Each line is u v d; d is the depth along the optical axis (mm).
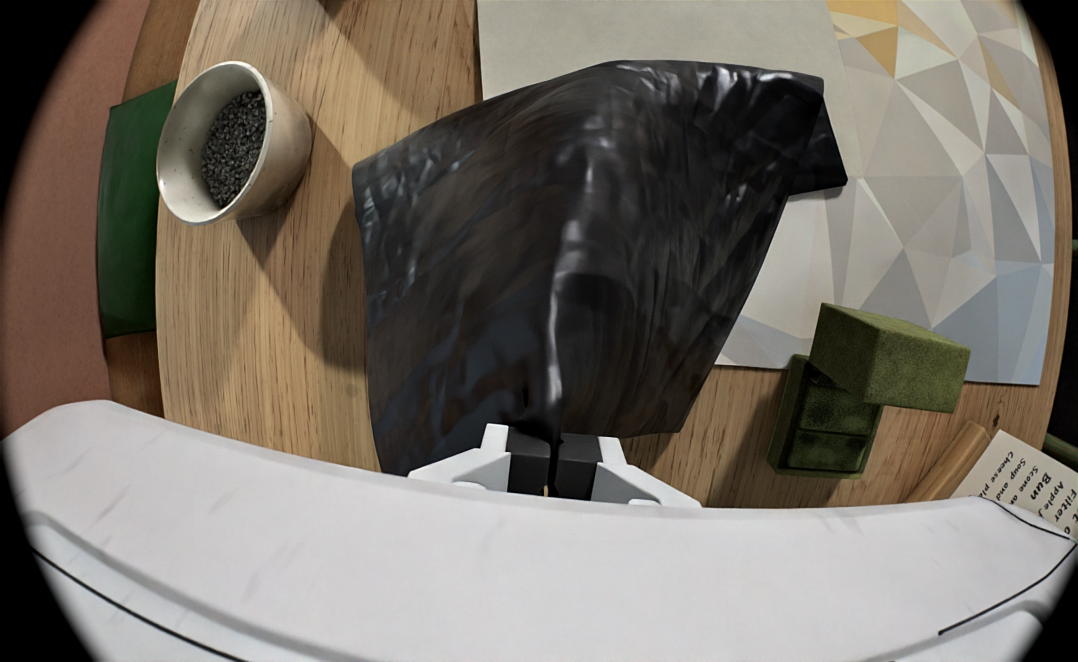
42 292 446
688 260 207
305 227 271
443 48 252
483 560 56
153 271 496
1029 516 62
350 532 56
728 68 222
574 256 137
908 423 272
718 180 226
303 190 268
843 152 248
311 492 62
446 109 257
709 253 225
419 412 153
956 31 225
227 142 248
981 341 259
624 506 74
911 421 272
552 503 72
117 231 487
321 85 257
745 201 239
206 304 282
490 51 248
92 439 55
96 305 582
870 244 255
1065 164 231
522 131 180
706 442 279
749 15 238
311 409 288
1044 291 249
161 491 51
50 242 451
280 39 253
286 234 272
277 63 255
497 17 246
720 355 270
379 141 262
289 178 248
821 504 283
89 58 427
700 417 277
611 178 159
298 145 243
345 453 291
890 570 56
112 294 517
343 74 256
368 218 227
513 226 151
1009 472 217
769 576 57
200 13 249
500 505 68
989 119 234
